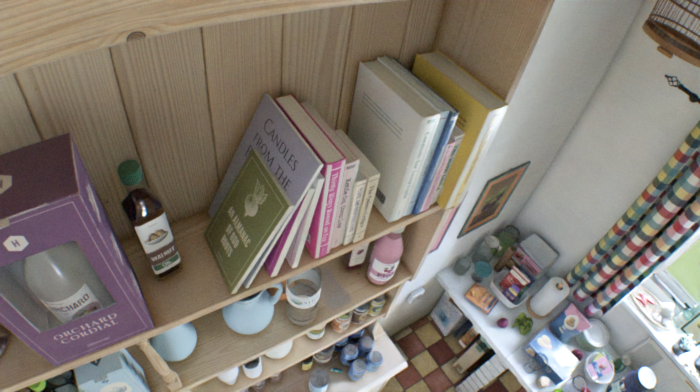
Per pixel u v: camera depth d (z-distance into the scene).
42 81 0.471
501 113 0.759
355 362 1.550
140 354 0.973
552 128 1.719
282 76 0.714
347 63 0.776
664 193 1.553
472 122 0.772
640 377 1.636
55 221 0.397
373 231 0.866
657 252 1.537
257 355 1.036
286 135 0.658
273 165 0.679
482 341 2.347
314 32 0.683
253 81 0.685
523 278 2.099
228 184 0.779
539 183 2.191
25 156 0.414
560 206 2.111
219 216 0.758
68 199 0.390
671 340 1.728
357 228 0.802
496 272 2.301
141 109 0.596
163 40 0.541
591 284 1.907
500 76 0.751
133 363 0.866
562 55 1.297
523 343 2.053
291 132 0.649
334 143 0.681
